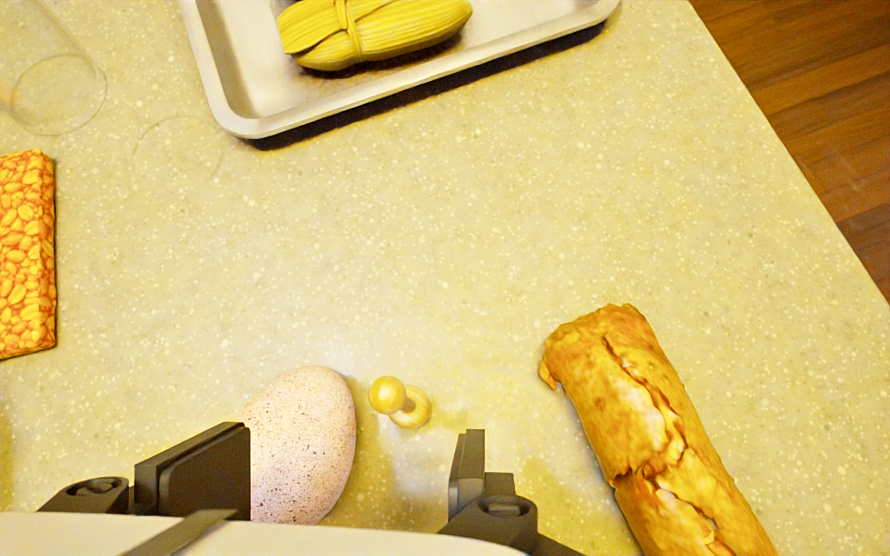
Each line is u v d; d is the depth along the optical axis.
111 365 0.272
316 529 0.069
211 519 0.070
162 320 0.278
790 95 1.379
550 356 0.250
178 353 0.273
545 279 0.279
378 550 0.062
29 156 0.292
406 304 0.277
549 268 0.281
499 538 0.080
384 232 0.289
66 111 0.317
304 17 0.296
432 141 0.304
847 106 1.365
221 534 0.066
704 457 0.211
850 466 0.250
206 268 0.286
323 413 0.215
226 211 0.295
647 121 0.305
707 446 0.216
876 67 1.396
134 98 0.318
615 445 0.222
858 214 1.282
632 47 0.319
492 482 0.118
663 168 0.296
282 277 0.283
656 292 0.276
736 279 0.277
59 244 0.292
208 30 0.309
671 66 0.315
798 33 1.432
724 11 1.459
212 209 0.296
